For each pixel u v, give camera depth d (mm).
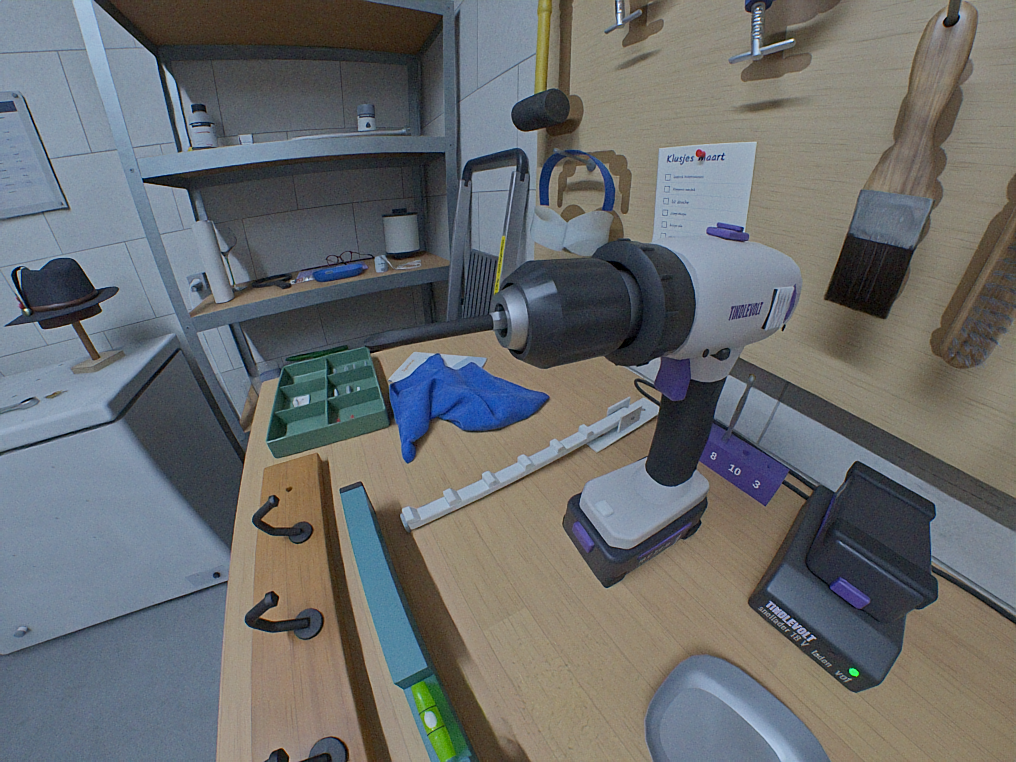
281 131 873
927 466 210
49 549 489
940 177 145
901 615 130
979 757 88
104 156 601
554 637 202
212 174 792
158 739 463
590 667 182
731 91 254
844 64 168
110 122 402
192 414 884
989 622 147
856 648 139
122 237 720
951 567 192
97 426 507
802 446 328
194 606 784
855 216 177
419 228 1323
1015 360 131
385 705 155
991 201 125
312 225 1090
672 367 179
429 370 512
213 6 476
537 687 171
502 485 325
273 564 217
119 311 793
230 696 140
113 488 558
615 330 119
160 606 751
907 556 142
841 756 111
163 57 571
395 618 171
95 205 637
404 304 1461
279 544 234
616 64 351
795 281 158
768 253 149
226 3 480
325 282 905
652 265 116
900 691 130
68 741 392
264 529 222
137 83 570
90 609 595
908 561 136
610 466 362
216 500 879
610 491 251
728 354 155
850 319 232
